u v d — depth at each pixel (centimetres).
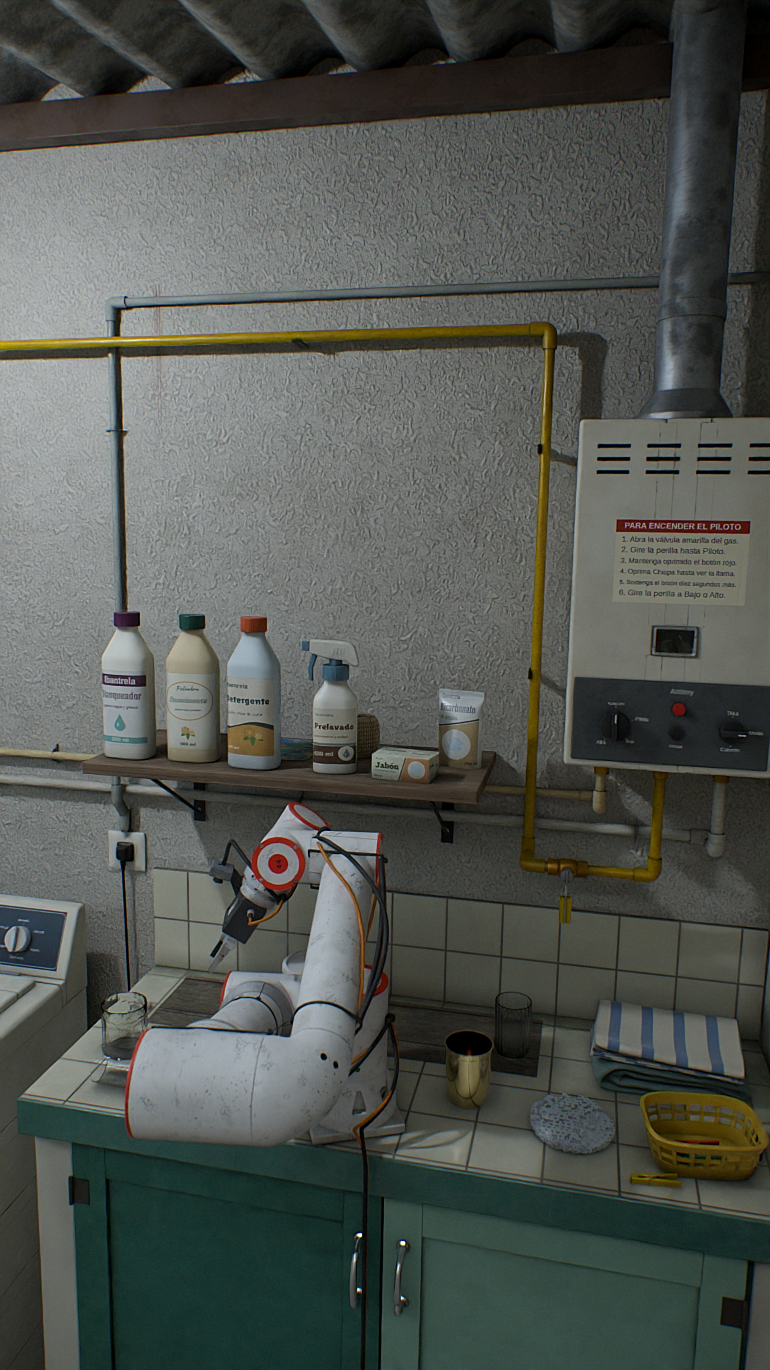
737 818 169.2
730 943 171.7
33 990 183.7
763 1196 132.3
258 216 172.1
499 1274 139.9
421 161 164.4
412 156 164.6
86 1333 157.9
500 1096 154.9
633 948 175.8
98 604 191.0
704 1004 174.4
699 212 141.3
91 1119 149.1
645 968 175.9
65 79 161.5
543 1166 137.8
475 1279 140.9
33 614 194.7
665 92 151.0
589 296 161.6
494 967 182.5
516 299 164.3
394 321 169.5
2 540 193.7
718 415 144.3
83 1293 156.7
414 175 165.0
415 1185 138.1
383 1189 139.4
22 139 173.7
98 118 169.9
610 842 175.0
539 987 181.1
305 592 180.9
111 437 183.0
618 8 142.7
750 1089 158.1
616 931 176.1
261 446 178.5
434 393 169.8
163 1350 155.8
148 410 182.4
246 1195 146.7
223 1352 153.2
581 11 136.4
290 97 161.9
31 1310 182.0
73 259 181.2
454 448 170.5
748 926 171.7
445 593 174.9
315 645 155.4
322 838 136.4
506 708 175.6
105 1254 154.5
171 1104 100.9
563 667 172.1
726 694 146.4
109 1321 156.4
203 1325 153.2
